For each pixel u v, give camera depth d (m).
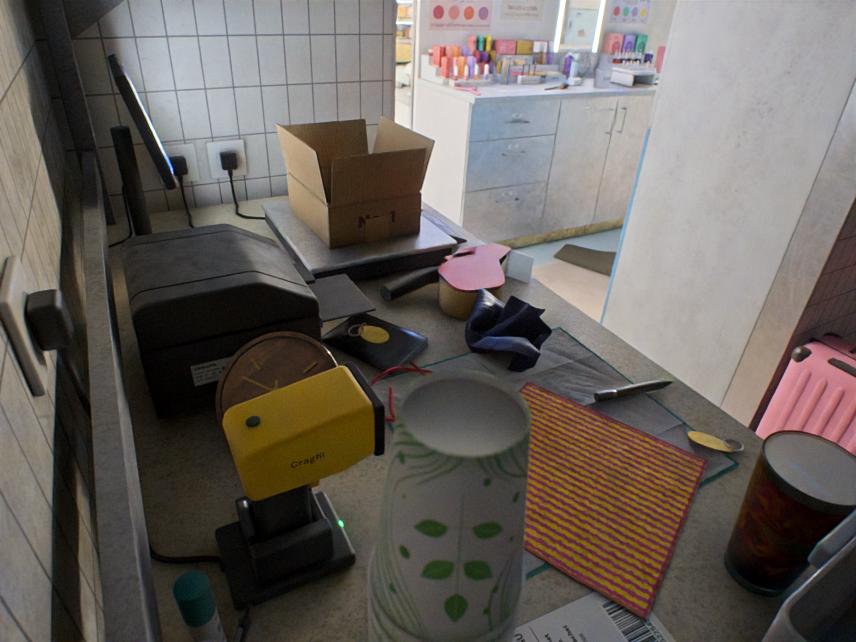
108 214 1.163
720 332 1.834
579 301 2.829
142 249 0.704
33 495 0.349
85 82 1.077
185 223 1.200
